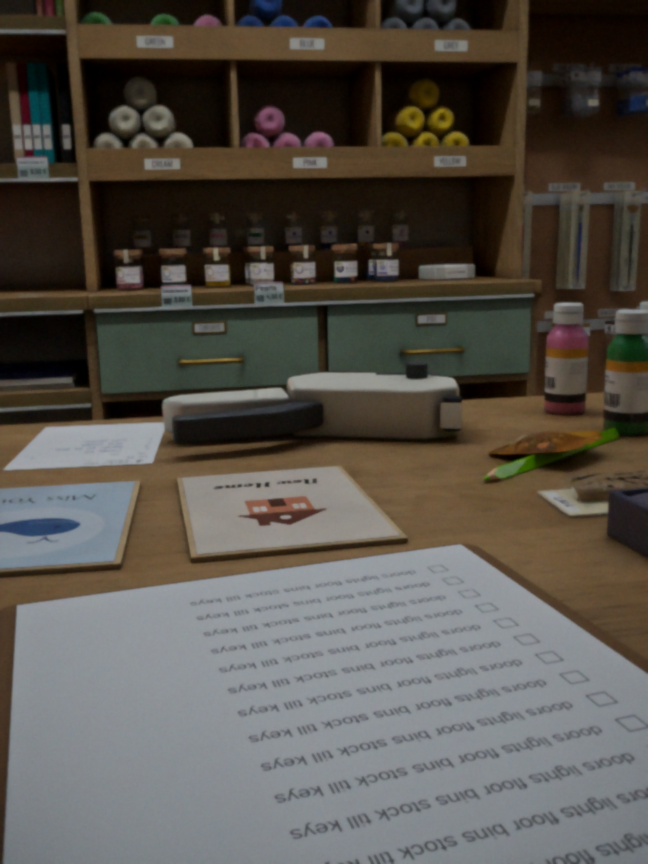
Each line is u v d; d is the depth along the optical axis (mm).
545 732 266
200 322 1827
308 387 686
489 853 214
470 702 284
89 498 530
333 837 221
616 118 2305
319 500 515
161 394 1864
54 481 584
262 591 379
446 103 2222
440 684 296
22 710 286
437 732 267
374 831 223
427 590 375
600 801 233
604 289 2399
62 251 2141
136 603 369
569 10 2185
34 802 238
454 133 2003
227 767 252
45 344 2180
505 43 1930
